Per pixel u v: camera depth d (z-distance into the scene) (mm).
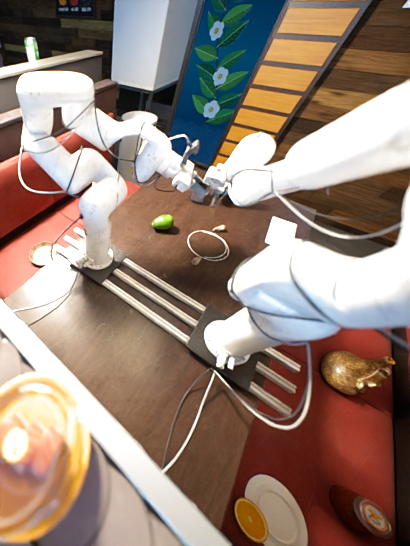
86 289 745
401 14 1168
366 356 848
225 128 2126
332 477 639
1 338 344
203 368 583
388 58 1269
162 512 224
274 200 1045
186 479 451
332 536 571
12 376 309
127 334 644
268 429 711
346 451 674
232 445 484
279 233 902
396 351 866
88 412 278
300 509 601
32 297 728
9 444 196
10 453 192
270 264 305
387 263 207
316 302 278
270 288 313
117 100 3635
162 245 869
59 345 627
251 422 509
